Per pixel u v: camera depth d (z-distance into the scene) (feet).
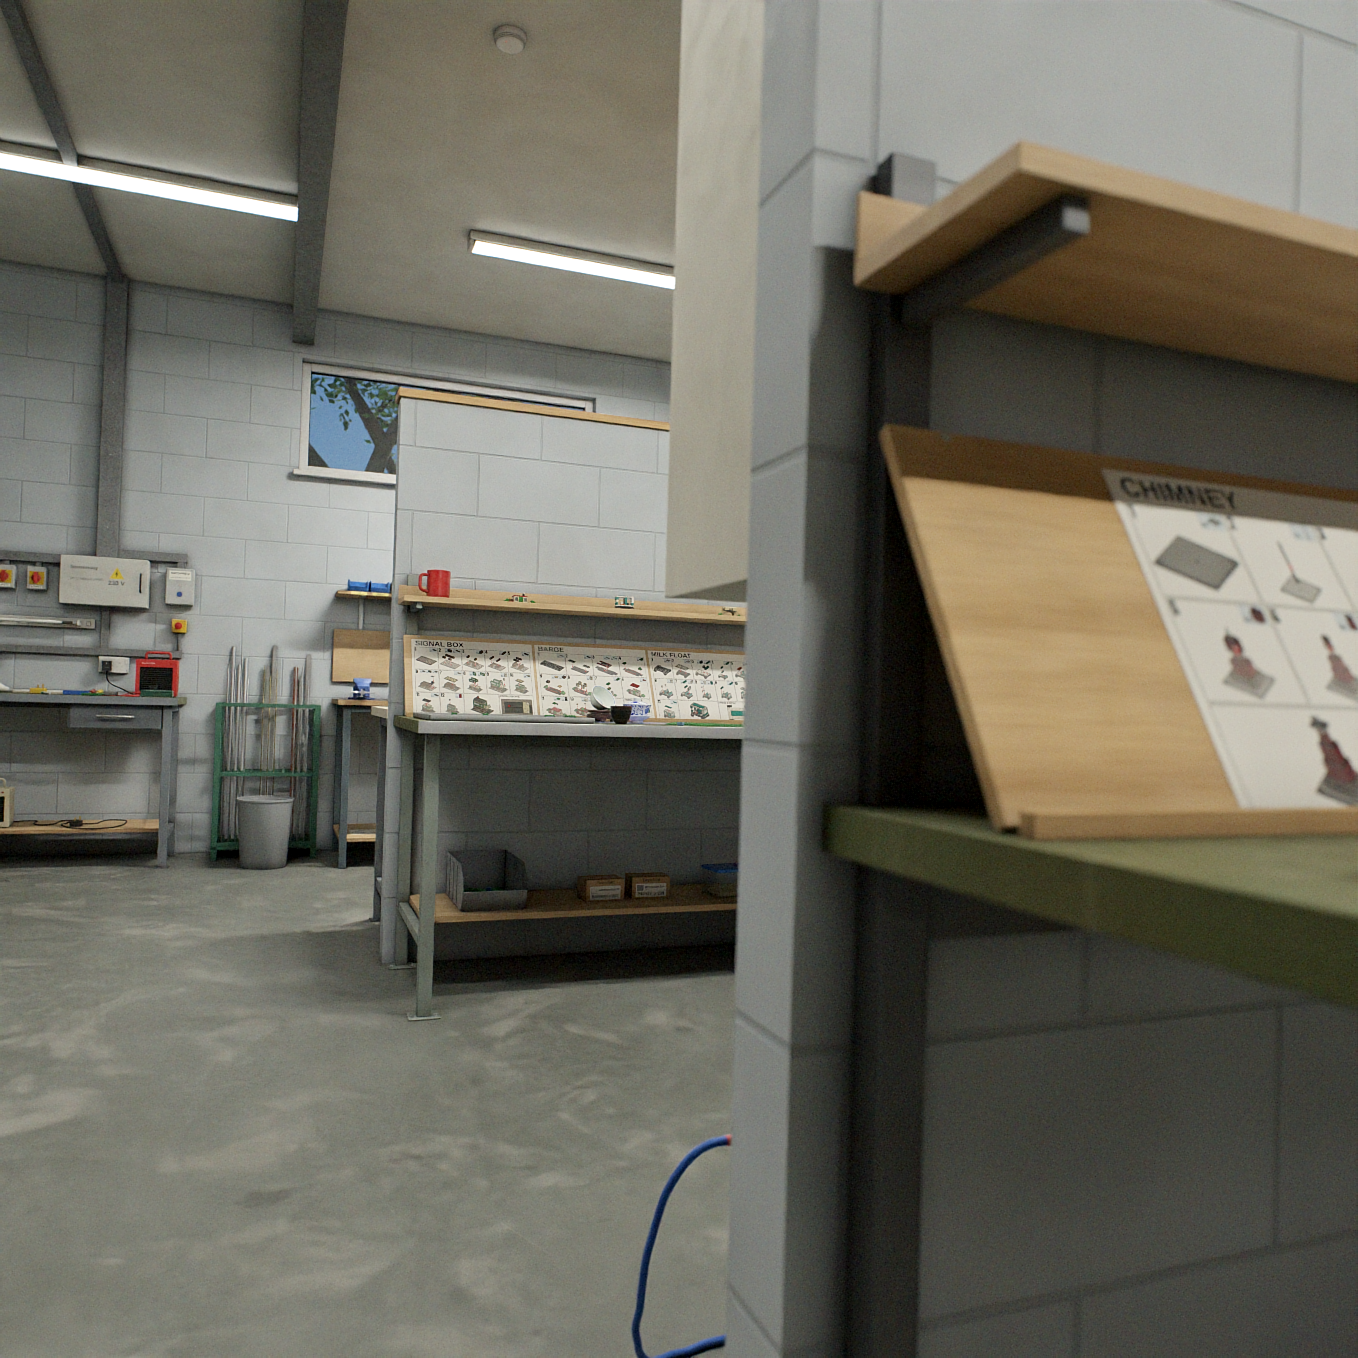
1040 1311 2.828
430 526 12.094
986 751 2.106
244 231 17.034
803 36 2.681
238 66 12.529
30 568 18.446
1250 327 2.716
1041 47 2.850
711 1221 6.204
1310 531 2.871
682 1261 5.750
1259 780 2.327
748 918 2.810
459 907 11.124
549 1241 5.920
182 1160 6.797
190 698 19.540
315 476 20.249
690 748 13.111
